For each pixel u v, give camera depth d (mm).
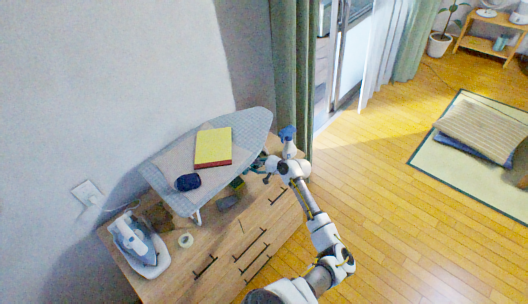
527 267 1676
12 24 691
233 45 1276
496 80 2936
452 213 1946
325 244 870
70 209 1046
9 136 796
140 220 1145
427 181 2137
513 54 2936
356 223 1940
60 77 824
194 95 1243
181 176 1007
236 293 1597
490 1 2911
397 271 1709
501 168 2172
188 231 1132
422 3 2405
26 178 881
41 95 809
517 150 2283
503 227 1855
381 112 2697
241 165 1088
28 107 799
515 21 2812
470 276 1663
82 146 970
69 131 915
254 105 1603
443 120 2394
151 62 1019
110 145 1049
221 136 1188
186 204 982
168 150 1165
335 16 2035
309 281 680
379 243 1835
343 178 2203
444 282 1650
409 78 3000
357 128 2568
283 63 1254
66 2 753
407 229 1888
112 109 991
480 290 1609
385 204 2026
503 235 1818
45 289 1123
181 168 1094
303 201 945
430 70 3124
